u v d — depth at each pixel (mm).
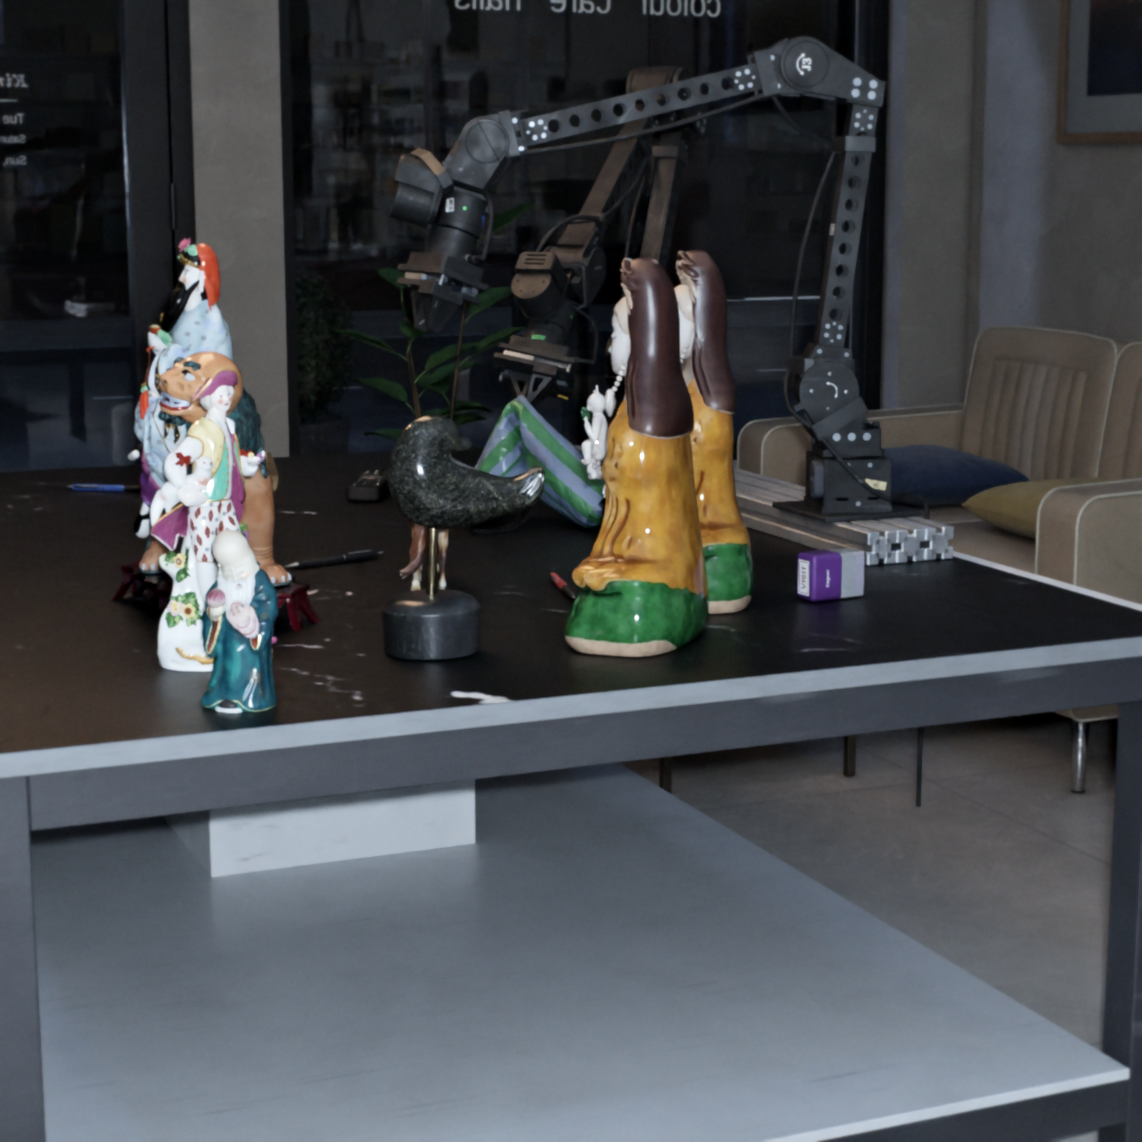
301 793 1858
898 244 5503
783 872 2922
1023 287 5357
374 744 1877
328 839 2958
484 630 2207
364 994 2488
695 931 2695
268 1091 2224
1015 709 2141
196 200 4761
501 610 2308
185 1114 2170
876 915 3451
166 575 2303
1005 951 3289
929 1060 2301
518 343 2879
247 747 1821
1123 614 2284
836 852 3771
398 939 2667
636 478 2089
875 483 2663
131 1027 2391
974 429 5221
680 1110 2179
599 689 1954
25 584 2456
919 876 3642
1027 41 5266
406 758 1891
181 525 2040
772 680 2013
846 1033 2374
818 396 2648
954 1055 2314
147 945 2646
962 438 5266
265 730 1825
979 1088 2230
